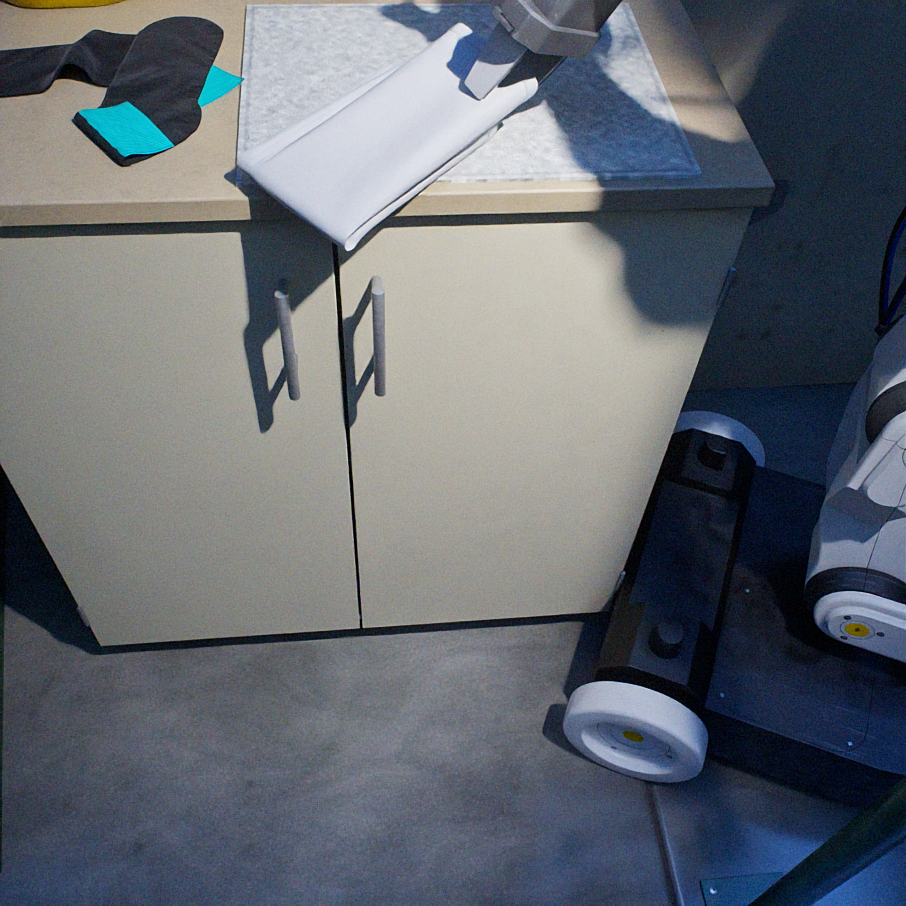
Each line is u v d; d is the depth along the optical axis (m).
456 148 0.770
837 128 1.430
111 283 0.861
